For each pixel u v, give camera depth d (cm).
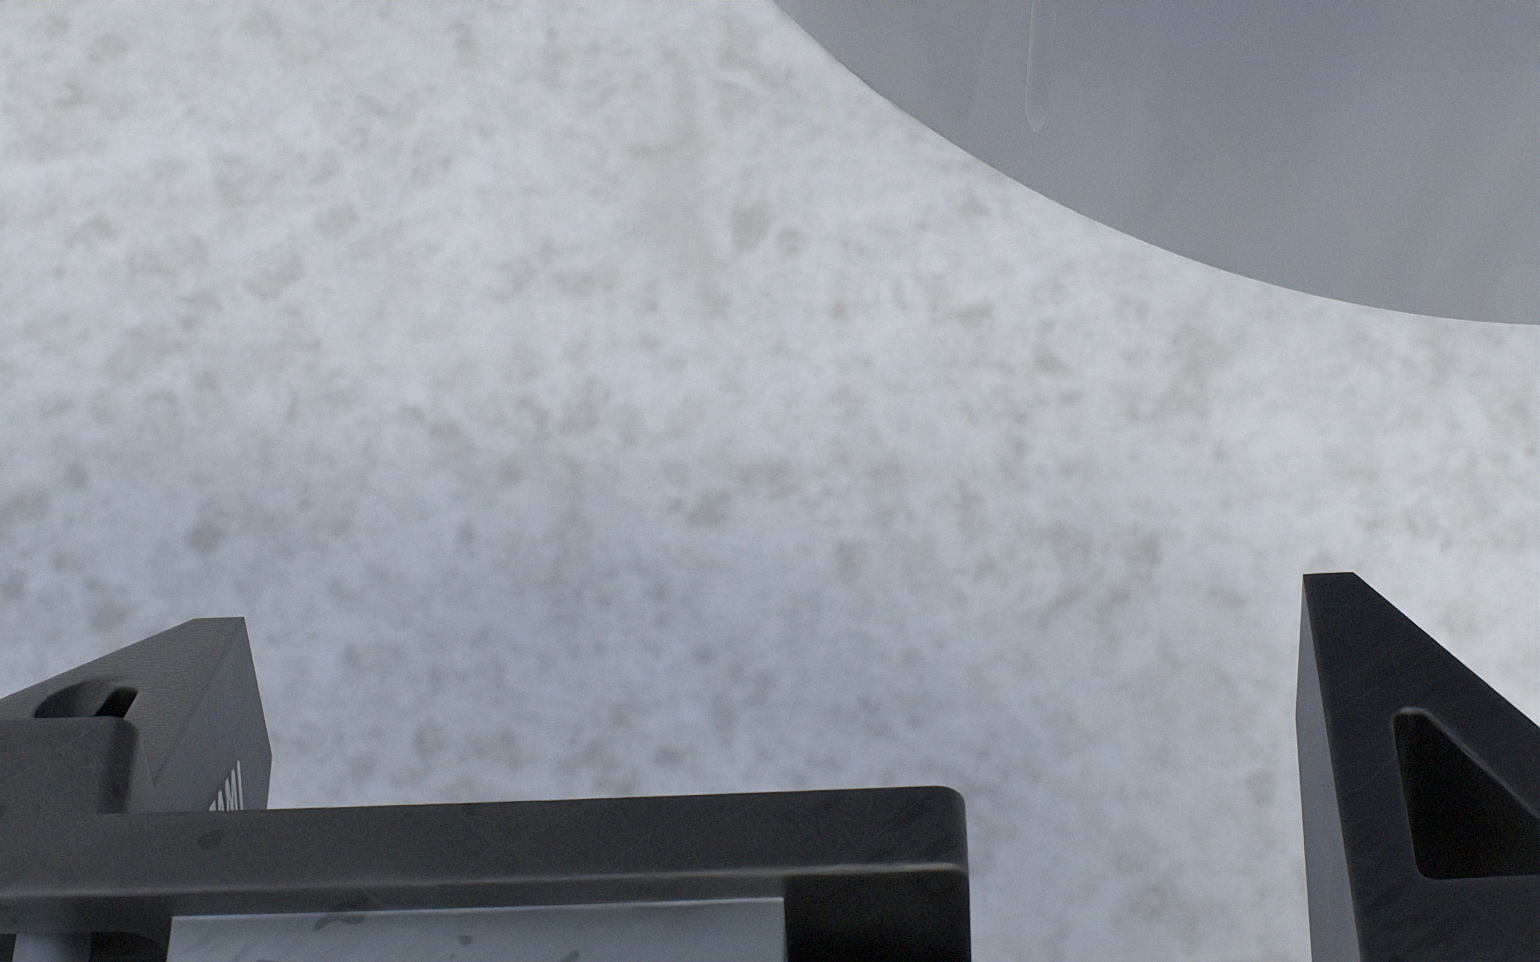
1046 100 39.9
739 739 41.0
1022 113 40.7
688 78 43.6
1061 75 39.0
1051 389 42.4
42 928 25.7
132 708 29.0
